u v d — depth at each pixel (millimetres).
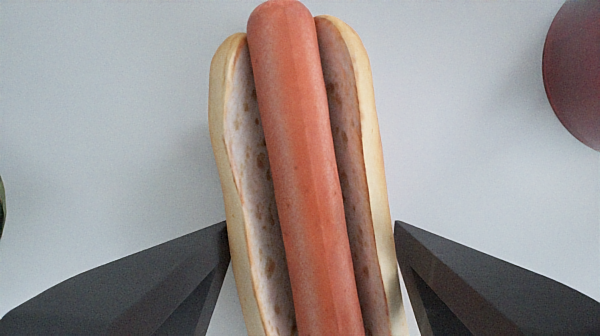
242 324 154
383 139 149
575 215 149
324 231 116
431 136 149
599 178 148
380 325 124
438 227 150
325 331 117
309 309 118
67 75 151
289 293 135
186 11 149
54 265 155
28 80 152
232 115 118
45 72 151
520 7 145
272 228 132
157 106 151
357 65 113
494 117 148
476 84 147
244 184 122
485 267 97
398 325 122
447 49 147
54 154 153
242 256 124
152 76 150
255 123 126
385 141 149
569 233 149
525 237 150
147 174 152
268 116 114
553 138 148
